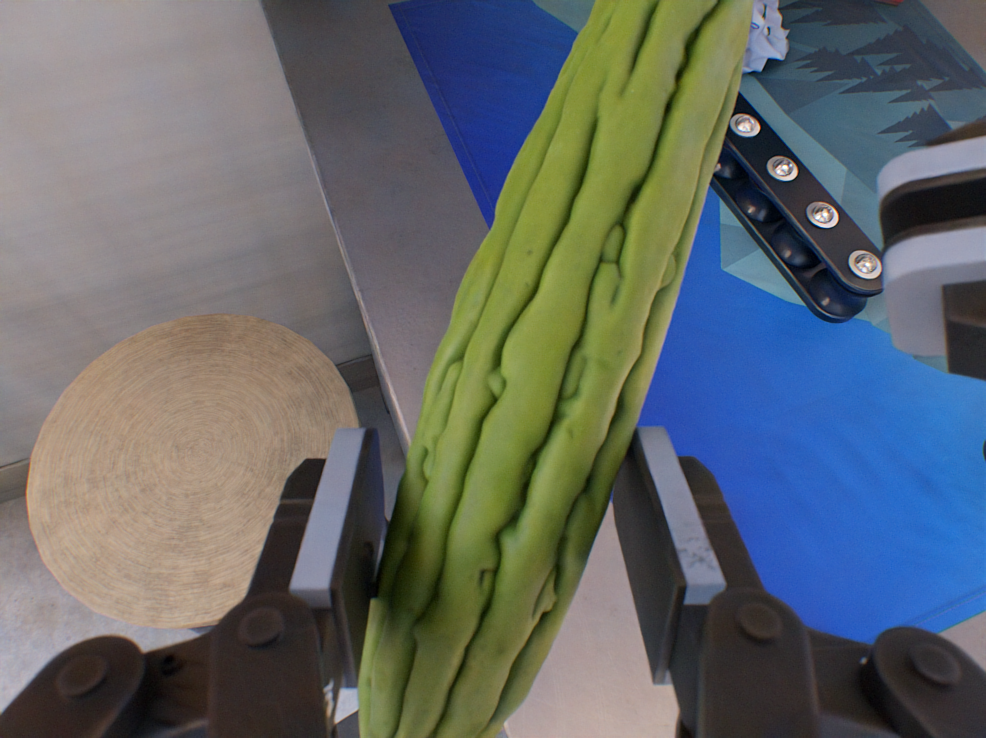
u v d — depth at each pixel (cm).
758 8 53.6
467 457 10.5
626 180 10.9
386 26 53.7
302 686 7.4
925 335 9.3
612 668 34.3
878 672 7.6
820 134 50.9
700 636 8.4
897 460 39.9
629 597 35.9
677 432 40.0
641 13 11.6
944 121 52.2
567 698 33.6
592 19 12.3
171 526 60.6
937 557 37.5
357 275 43.6
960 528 38.3
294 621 8.1
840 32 56.1
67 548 59.3
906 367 42.6
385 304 42.8
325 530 9.5
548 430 10.4
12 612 116.1
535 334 10.3
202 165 74.0
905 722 7.3
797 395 41.4
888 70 54.4
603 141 11.0
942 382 42.3
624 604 35.7
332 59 51.9
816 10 57.2
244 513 61.4
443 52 52.7
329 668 8.7
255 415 65.5
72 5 54.8
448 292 43.4
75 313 87.5
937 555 37.6
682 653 9.0
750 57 53.9
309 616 8.2
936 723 7.1
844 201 48.2
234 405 65.8
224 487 62.3
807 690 7.4
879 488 39.1
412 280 43.7
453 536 10.2
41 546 59.2
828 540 37.6
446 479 10.4
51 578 118.8
